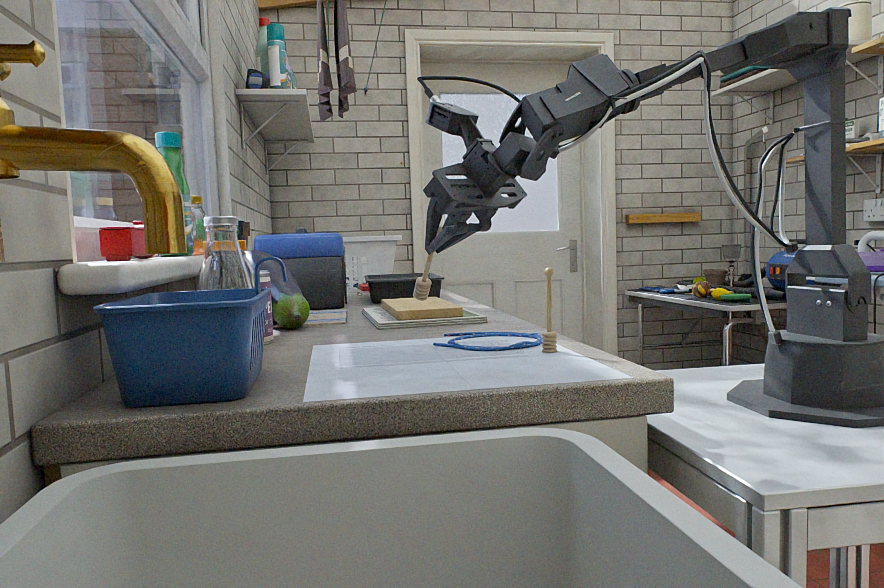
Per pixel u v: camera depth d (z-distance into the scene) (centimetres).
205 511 55.8
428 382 70.0
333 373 76.8
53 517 47.0
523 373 73.0
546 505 60.3
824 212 76.5
